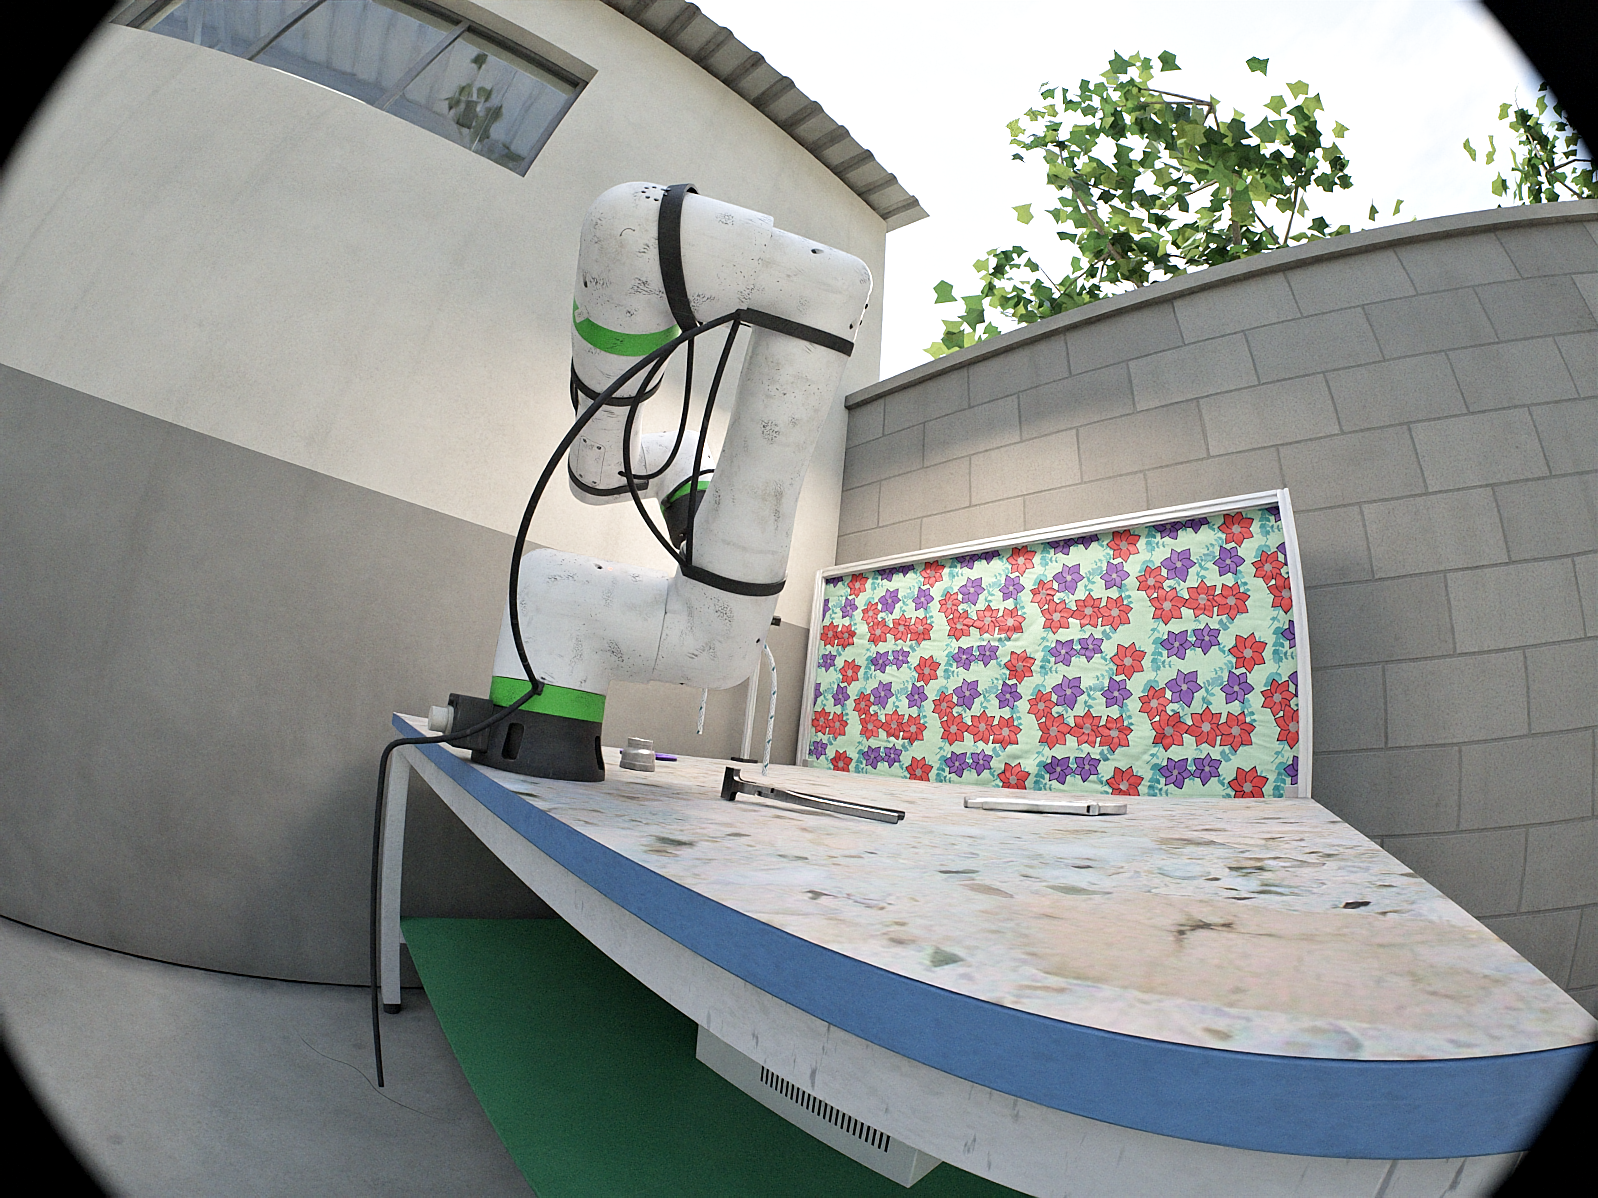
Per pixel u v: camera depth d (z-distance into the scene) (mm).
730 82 2150
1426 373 854
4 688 422
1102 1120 97
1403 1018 68
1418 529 868
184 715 776
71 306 504
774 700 800
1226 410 1301
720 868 277
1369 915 148
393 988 916
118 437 662
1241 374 1276
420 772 760
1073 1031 112
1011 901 245
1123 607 1312
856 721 1834
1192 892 241
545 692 559
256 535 932
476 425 1342
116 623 668
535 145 1523
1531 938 423
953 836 472
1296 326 1153
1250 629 1069
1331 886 206
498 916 1242
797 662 2091
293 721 966
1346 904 170
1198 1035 95
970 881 290
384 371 1159
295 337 982
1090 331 1672
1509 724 619
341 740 1043
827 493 2299
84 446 594
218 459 860
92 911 502
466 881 1202
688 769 1042
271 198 872
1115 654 1301
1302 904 186
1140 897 241
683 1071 693
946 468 1999
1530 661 598
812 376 536
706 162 1990
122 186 526
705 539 605
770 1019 192
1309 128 3251
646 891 251
